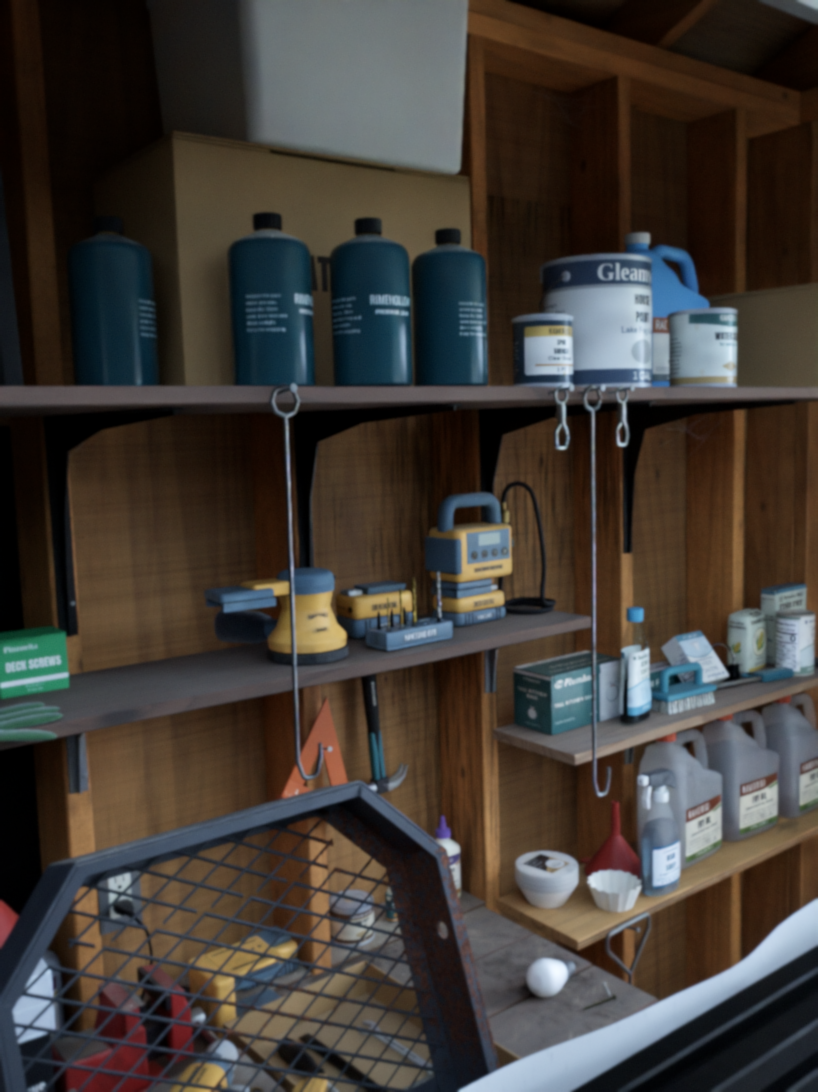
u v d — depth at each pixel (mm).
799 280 2525
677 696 2062
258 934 1800
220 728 1794
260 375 1171
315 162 1330
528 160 2142
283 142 1286
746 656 2380
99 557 1638
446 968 1183
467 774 2042
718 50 2536
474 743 2016
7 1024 870
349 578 1940
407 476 2007
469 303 1294
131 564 1672
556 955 1820
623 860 2100
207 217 1246
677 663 2229
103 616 1649
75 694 1365
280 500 1724
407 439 2000
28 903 978
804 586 2501
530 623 1759
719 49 2533
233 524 1781
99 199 1412
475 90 1862
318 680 1456
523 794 2270
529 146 2141
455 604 1736
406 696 2046
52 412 1206
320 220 1341
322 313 1353
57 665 1391
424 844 1155
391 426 1974
